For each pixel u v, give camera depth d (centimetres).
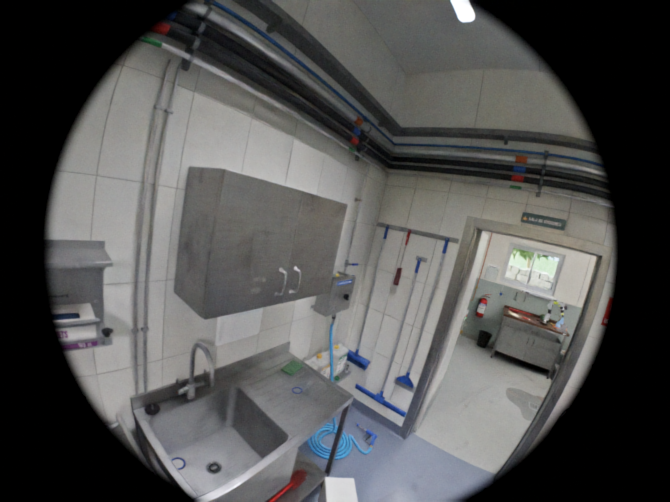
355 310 252.3
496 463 191.9
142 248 92.1
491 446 216.1
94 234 77.5
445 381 329.5
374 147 195.9
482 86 182.6
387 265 232.4
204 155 102.6
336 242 144.6
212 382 104.6
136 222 88.2
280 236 108.9
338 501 121.6
